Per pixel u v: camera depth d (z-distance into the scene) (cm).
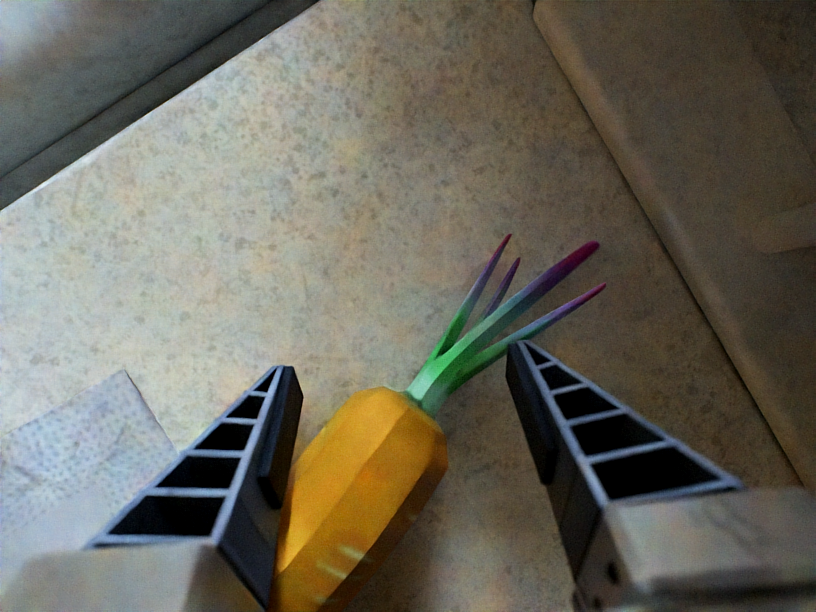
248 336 11.3
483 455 12.2
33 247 10.7
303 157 11.1
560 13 10.6
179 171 10.9
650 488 7.8
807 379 12.0
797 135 11.4
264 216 11.1
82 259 10.8
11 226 10.6
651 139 11.1
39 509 11.1
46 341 10.9
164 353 11.2
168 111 10.8
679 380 12.5
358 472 8.9
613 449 8.4
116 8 10.6
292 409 9.9
